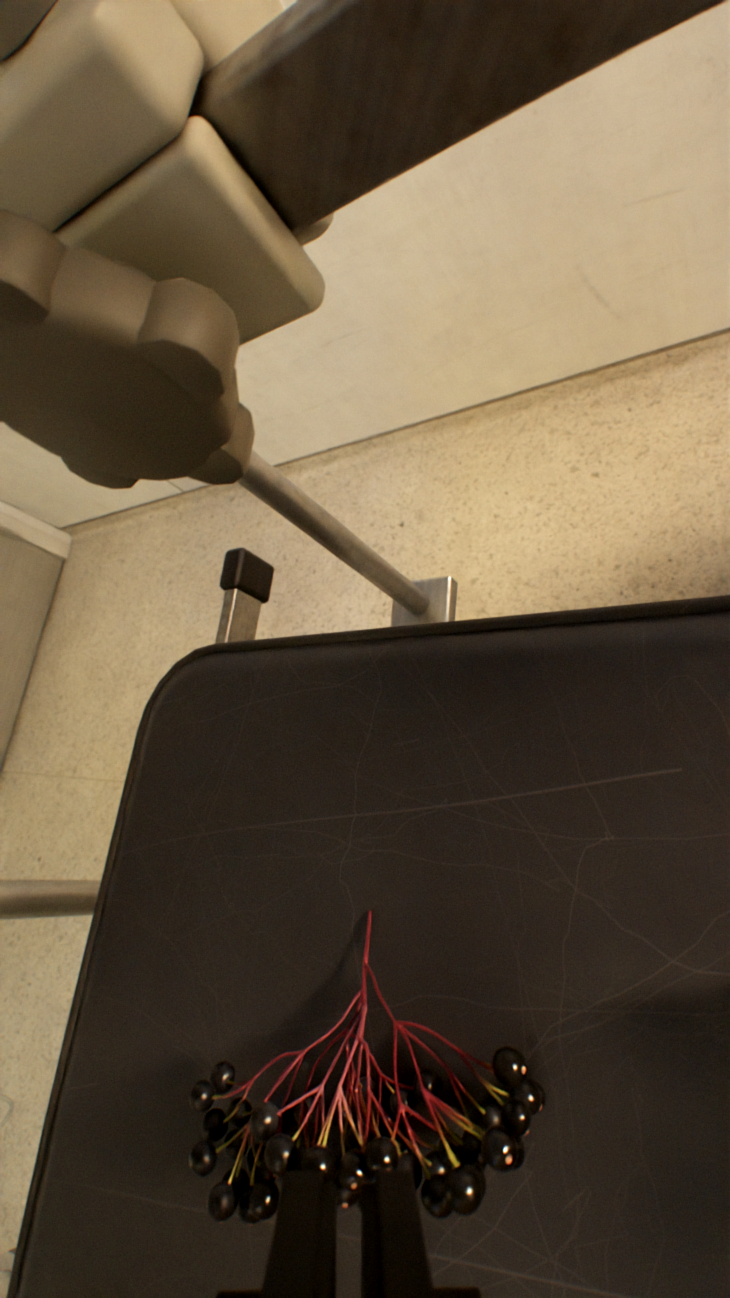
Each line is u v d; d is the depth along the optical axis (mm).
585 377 1188
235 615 374
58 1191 203
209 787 227
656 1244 119
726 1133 119
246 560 382
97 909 243
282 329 1168
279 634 1472
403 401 1318
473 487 1301
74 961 1479
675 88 735
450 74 87
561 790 158
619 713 157
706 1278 113
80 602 2022
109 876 247
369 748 195
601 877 146
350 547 238
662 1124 125
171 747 246
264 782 213
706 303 1008
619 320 1060
